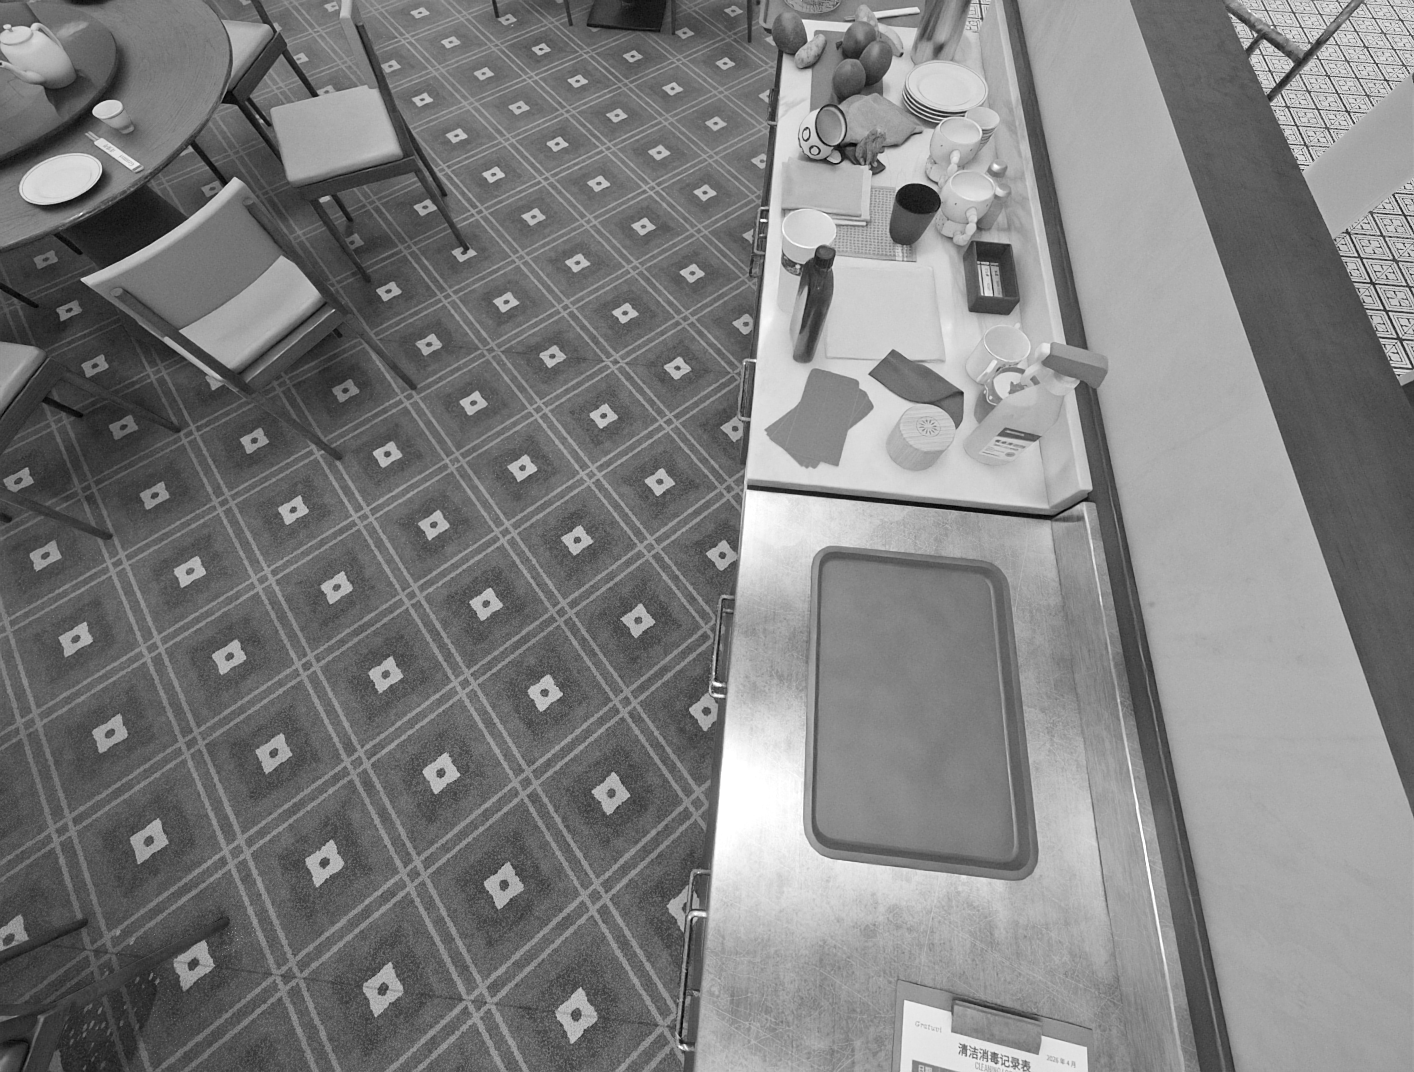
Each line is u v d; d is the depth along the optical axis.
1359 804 0.450
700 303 2.203
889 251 1.078
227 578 1.741
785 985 0.632
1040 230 0.999
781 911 0.659
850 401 0.939
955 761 0.722
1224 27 0.823
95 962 1.359
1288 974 0.489
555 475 1.896
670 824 1.490
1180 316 0.686
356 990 1.344
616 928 1.399
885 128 1.093
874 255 1.074
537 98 2.697
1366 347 0.590
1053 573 0.828
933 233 1.103
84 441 1.926
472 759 1.547
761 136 2.606
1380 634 0.469
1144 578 0.700
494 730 1.577
